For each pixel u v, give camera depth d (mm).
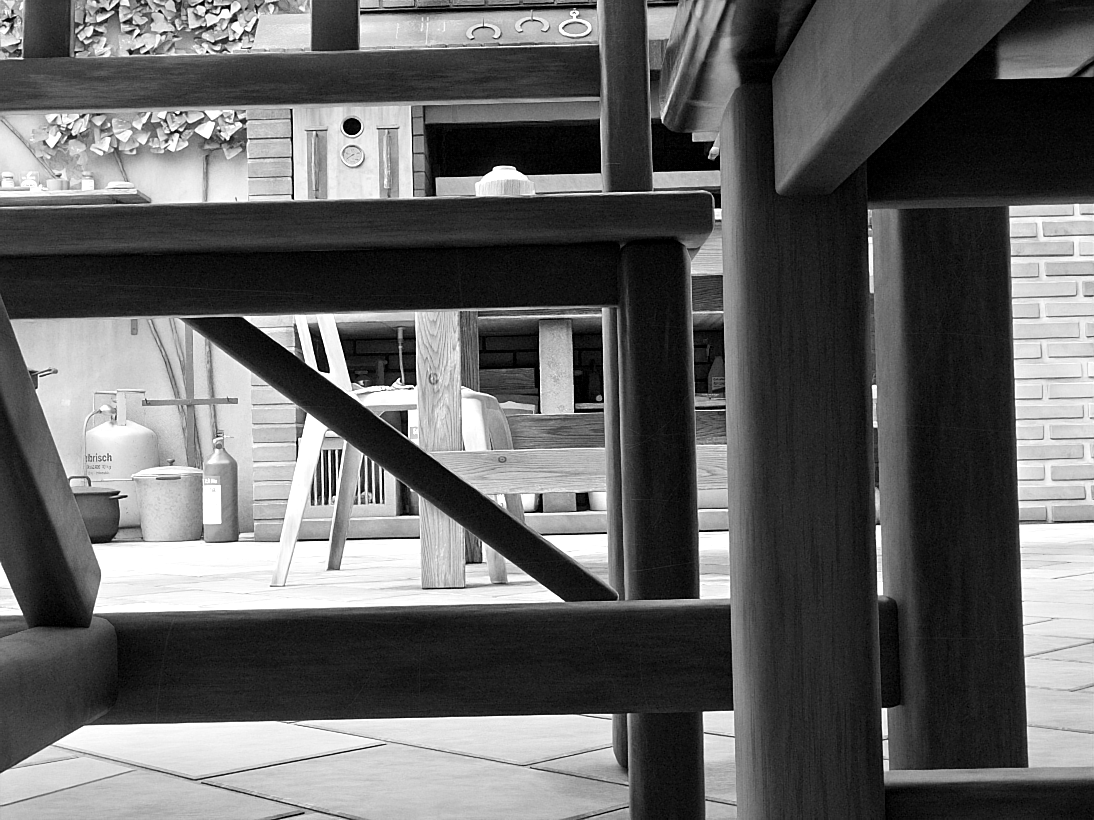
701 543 4781
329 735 1556
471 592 3207
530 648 865
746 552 572
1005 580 847
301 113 5590
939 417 851
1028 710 1610
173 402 6082
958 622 847
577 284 1042
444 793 1273
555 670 864
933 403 851
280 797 1272
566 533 5490
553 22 5750
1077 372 5522
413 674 865
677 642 864
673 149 6277
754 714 569
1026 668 1918
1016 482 854
